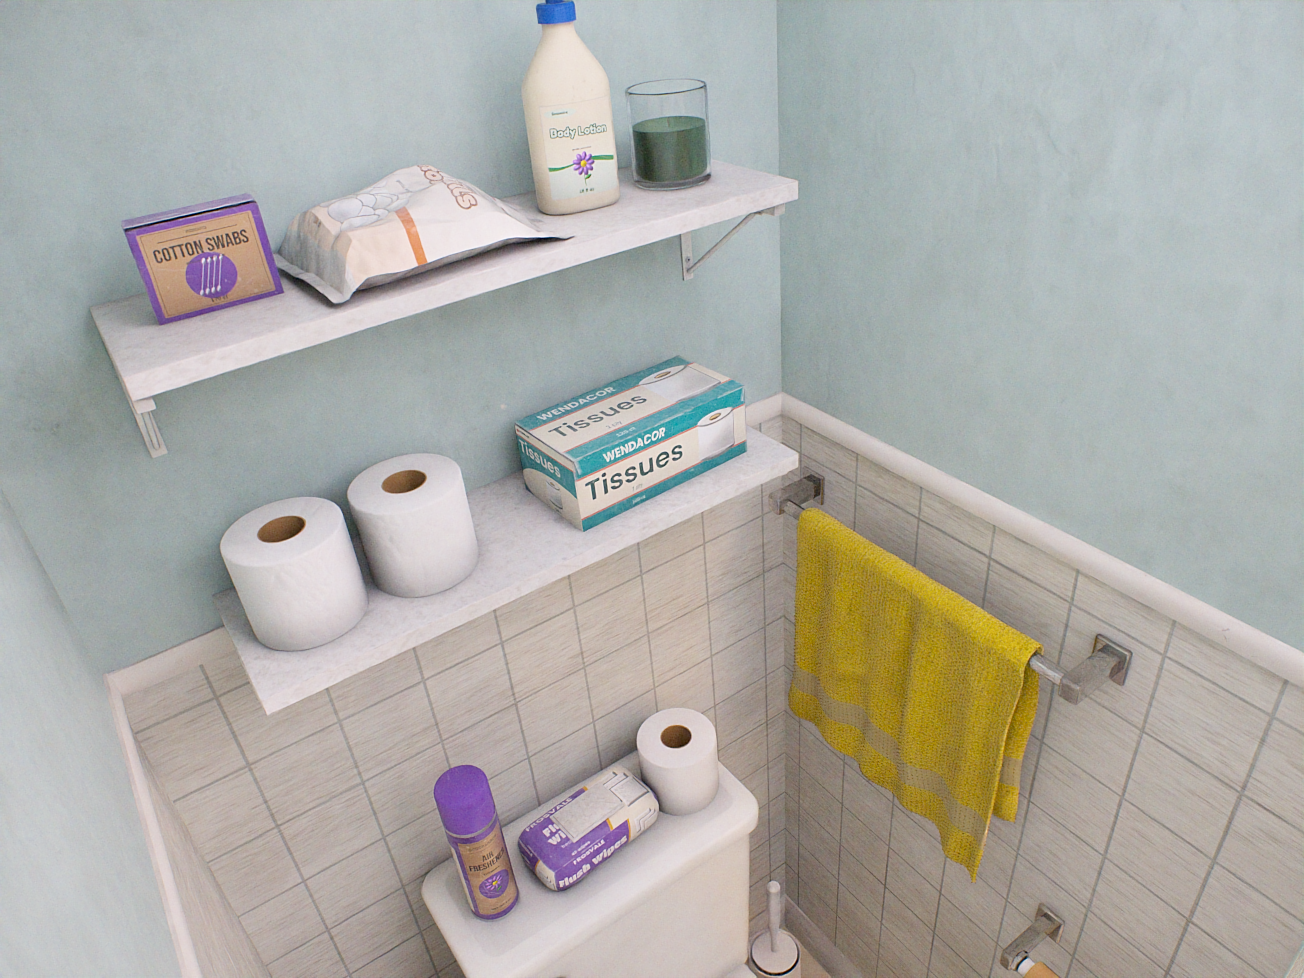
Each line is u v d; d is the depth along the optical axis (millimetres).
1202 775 939
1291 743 842
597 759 1397
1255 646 829
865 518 1246
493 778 1285
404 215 736
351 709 1099
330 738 1099
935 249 978
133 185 754
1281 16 639
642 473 998
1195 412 805
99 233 754
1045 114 818
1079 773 1086
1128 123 759
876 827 1519
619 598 1281
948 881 1401
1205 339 773
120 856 613
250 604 834
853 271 1092
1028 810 1187
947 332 1007
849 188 1048
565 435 978
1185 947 1044
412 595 906
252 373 873
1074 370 892
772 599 1481
